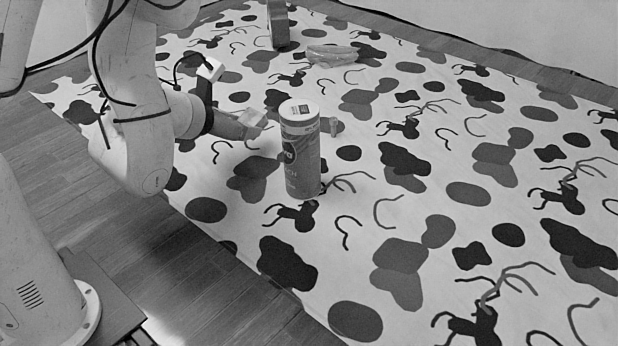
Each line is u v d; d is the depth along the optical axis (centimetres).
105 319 60.3
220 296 68.0
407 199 82.2
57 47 124.2
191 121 71.5
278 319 64.8
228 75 118.4
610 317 63.3
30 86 117.4
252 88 113.1
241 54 127.2
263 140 96.8
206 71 73.9
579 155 90.2
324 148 94.1
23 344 54.6
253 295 68.0
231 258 73.3
